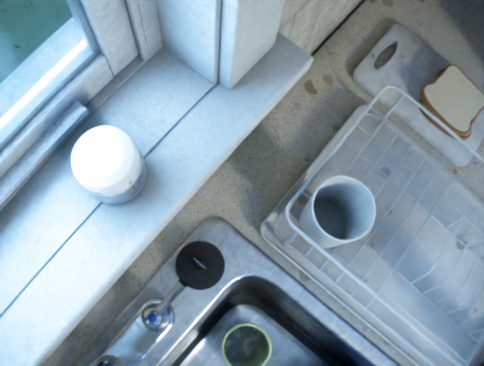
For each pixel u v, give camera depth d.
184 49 0.431
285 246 0.649
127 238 0.407
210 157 0.432
